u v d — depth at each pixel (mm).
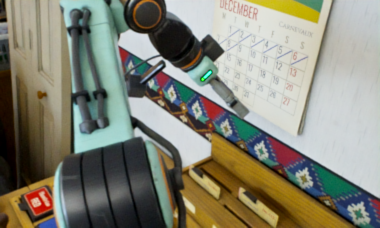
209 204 797
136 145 223
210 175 890
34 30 1384
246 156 830
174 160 246
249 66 755
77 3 351
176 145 1113
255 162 811
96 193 204
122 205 204
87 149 235
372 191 624
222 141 882
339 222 671
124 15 375
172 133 1111
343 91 611
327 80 629
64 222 204
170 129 1113
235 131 866
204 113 946
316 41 615
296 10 630
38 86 1459
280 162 777
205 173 888
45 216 918
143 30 389
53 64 1287
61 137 1347
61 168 216
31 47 1440
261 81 739
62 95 1280
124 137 239
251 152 842
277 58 690
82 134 245
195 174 864
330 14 590
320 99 651
